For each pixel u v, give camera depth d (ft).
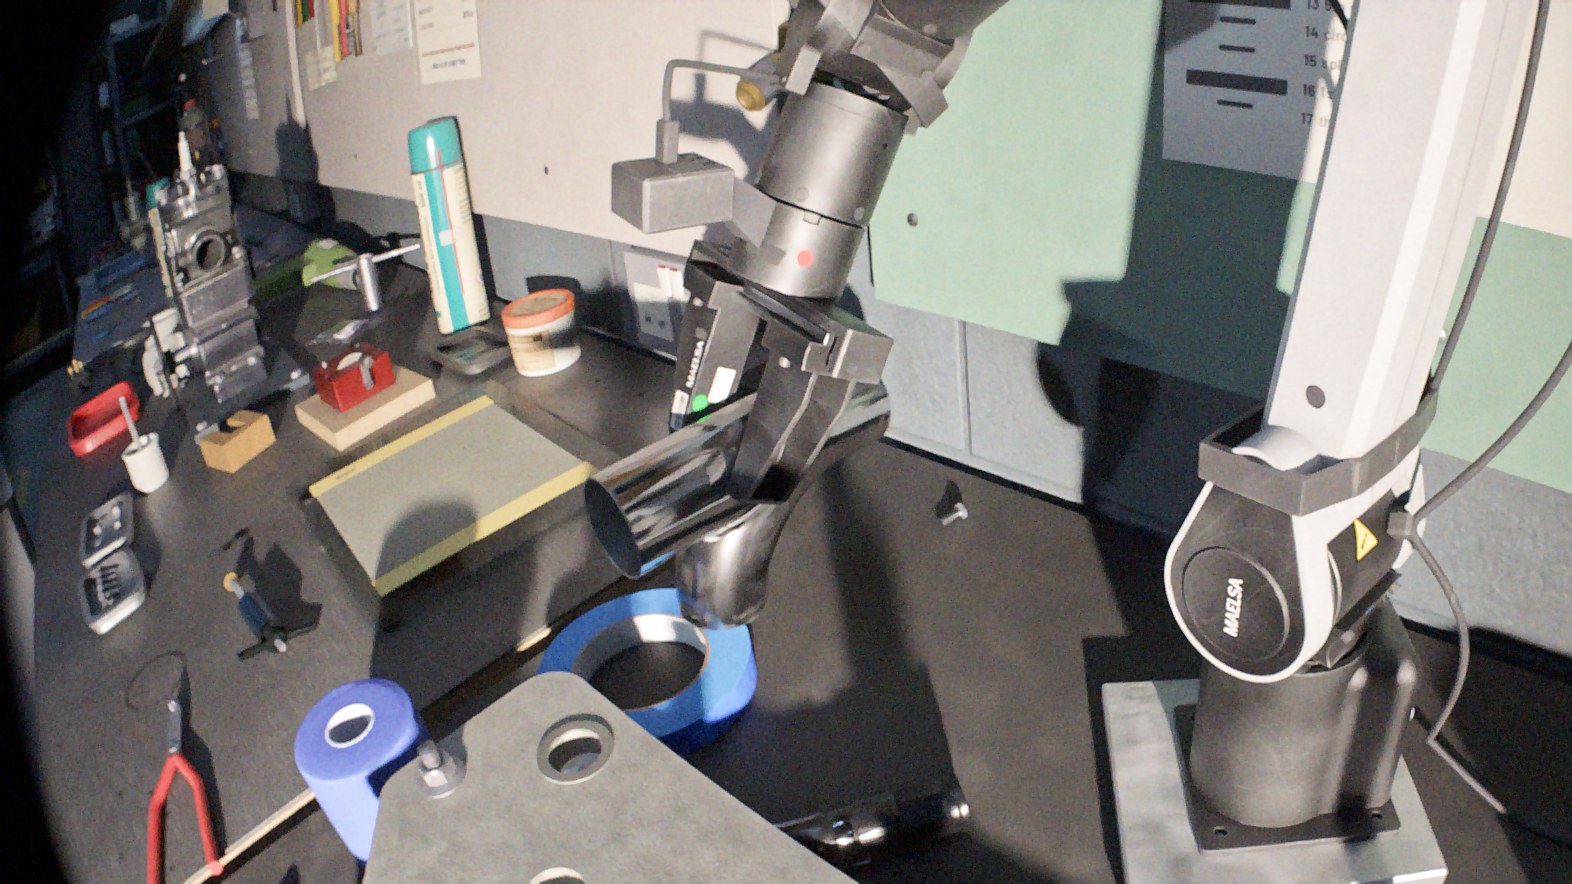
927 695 1.627
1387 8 0.788
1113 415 2.019
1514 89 1.210
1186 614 1.185
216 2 4.105
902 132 1.389
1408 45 0.791
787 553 1.966
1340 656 1.203
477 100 2.767
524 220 2.862
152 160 10.653
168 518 1.980
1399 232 0.878
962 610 1.824
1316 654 1.192
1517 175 1.265
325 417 2.395
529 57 2.477
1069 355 2.013
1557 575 1.623
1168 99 1.510
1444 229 0.904
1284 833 1.313
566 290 2.799
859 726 1.557
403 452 2.223
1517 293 1.351
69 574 1.687
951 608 1.828
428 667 1.592
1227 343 1.667
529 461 2.182
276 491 2.128
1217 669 1.256
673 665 1.659
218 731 1.342
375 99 3.361
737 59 1.998
